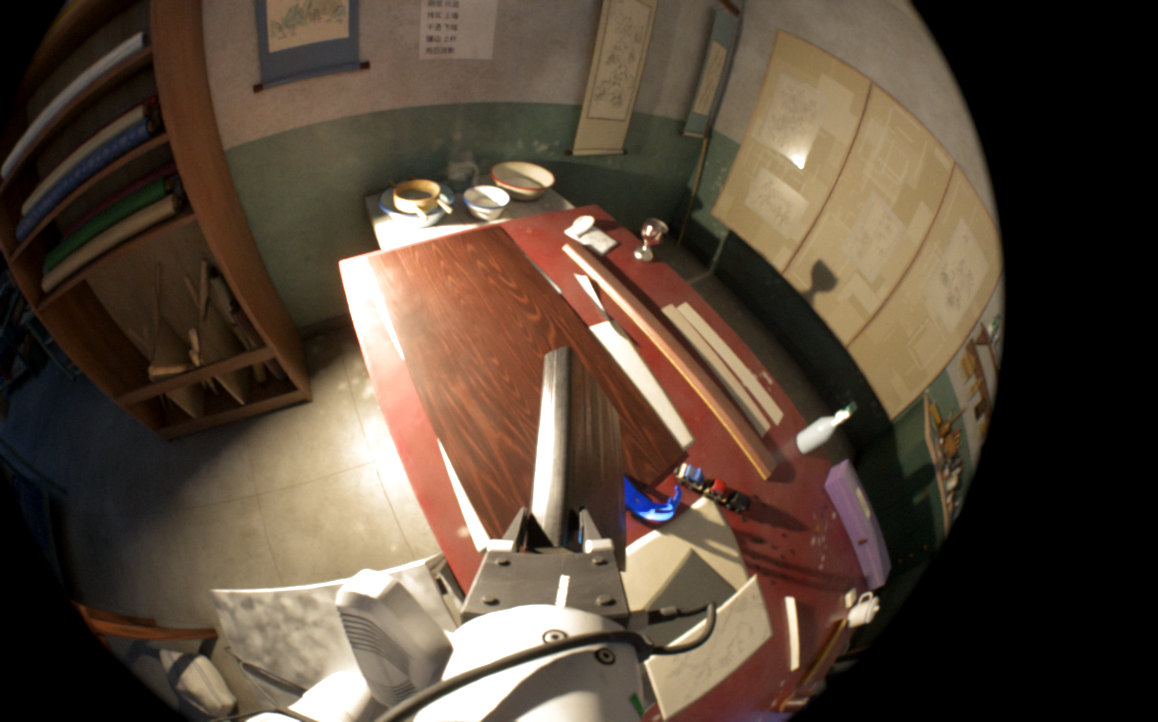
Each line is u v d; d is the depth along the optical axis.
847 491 0.352
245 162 0.872
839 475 0.400
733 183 1.917
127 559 0.415
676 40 1.254
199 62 0.490
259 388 1.292
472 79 1.085
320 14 0.646
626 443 0.576
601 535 0.220
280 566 0.802
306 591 0.325
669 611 0.079
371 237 1.395
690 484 0.490
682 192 2.410
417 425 0.580
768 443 0.559
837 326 1.336
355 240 1.362
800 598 0.233
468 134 1.262
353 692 0.170
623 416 0.619
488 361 0.693
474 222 1.150
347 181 1.153
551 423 0.276
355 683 0.198
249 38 0.583
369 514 1.052
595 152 1.558
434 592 0.370
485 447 0.559
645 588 0.368
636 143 1.745
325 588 0.339
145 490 0.762
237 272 0.821
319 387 1.417
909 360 0.706
